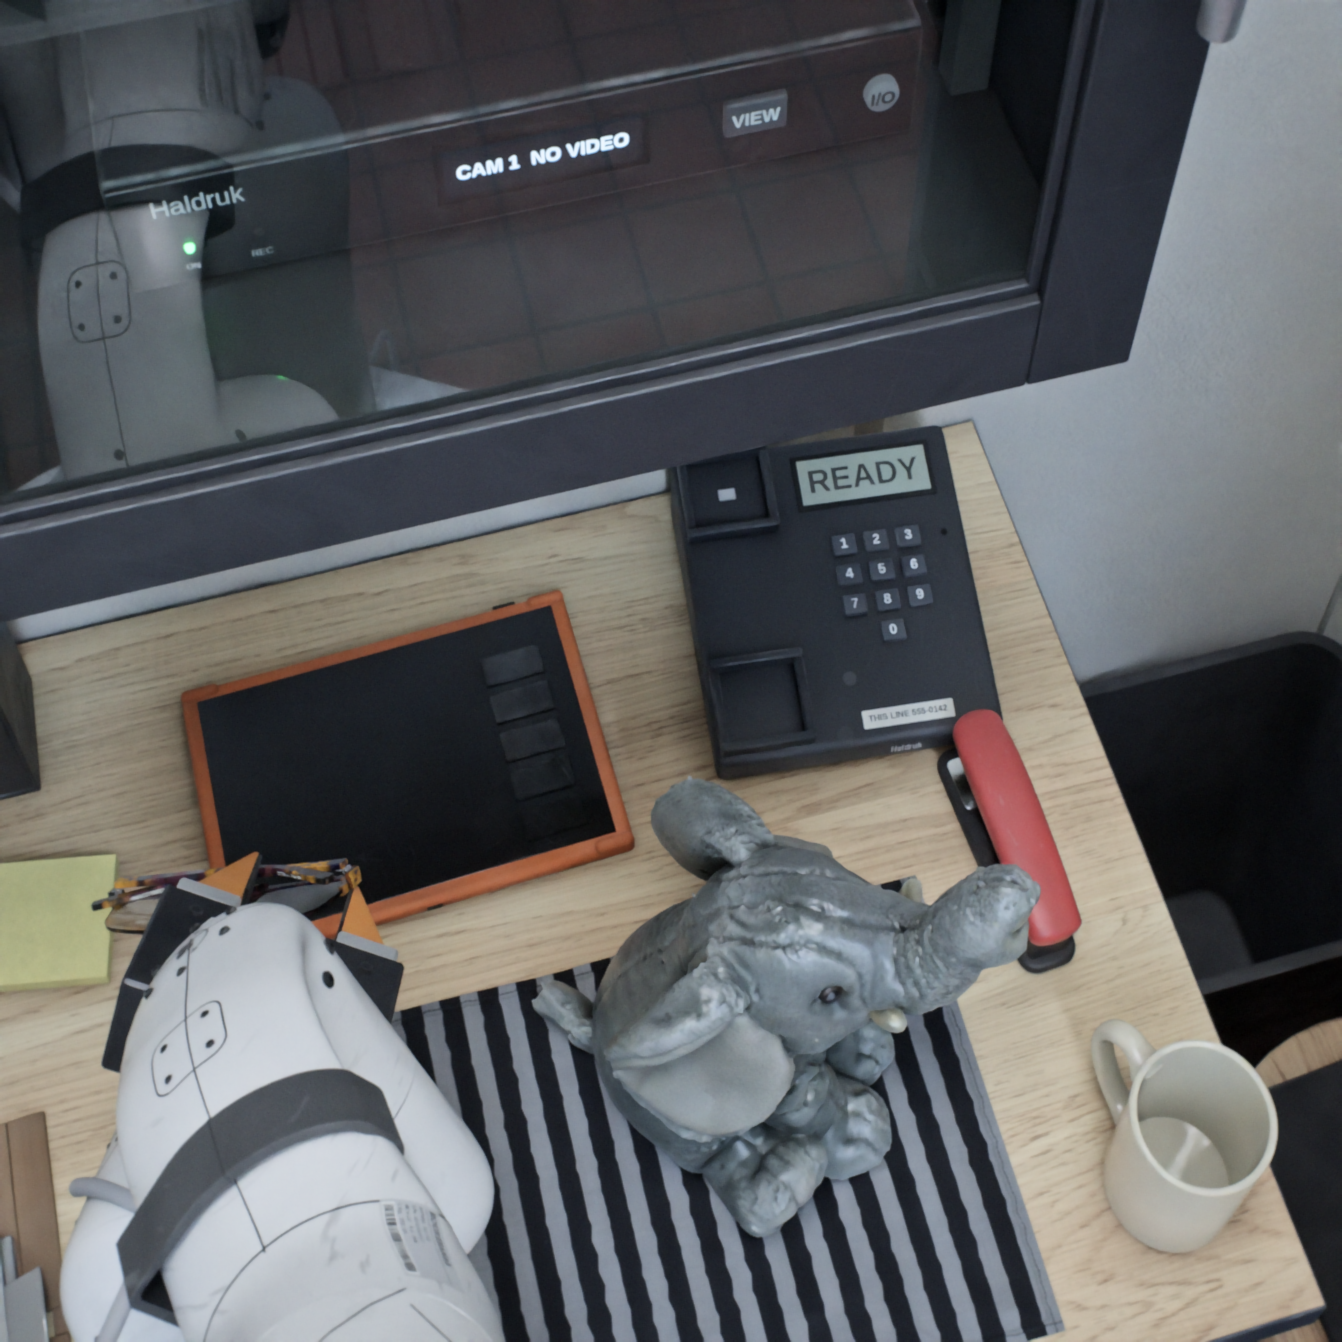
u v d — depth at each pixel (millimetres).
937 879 1241
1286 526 1665
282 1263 557
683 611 1343
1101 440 1498
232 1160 572
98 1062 1179
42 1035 1188
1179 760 1858
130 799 1269
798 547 1310
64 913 1218
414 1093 694
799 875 997
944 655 1286
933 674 1281
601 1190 1140
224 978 636
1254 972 1604
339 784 1261
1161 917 1228
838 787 1274
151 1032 640
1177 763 1861
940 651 1287
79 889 1227
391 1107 683
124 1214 687
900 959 984
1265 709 1832
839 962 984
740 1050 1013
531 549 1368
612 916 1228
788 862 1006
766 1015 997
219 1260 570
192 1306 574
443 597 1348
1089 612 1685
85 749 1287
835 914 986
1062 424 1469
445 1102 713
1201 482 1579
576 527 1378
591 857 1239
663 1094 1036
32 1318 1081
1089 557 1619
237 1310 557
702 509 1317
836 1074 1140
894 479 1329
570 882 1240
